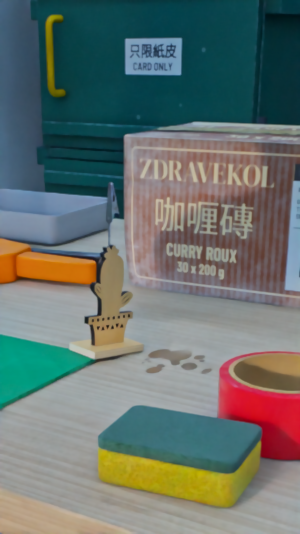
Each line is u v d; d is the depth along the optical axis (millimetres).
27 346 799
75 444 611
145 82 2652
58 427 639
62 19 2727
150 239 977
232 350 798
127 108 2719
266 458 589
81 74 2765
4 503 553
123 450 539
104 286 759
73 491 547
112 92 2727
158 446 532
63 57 2779
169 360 774
